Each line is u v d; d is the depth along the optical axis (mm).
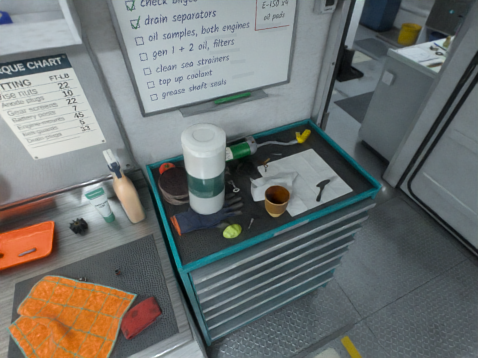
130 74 805
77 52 708
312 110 1248
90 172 976
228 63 918
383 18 4568
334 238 1076
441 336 1546
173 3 736
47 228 965
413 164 2154
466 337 1543
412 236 1990
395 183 2279
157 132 987
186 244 839
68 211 1026
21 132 777
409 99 2090
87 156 913
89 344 722
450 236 1991
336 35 981
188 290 892
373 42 4456
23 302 777
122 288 828
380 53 4163
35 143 813
